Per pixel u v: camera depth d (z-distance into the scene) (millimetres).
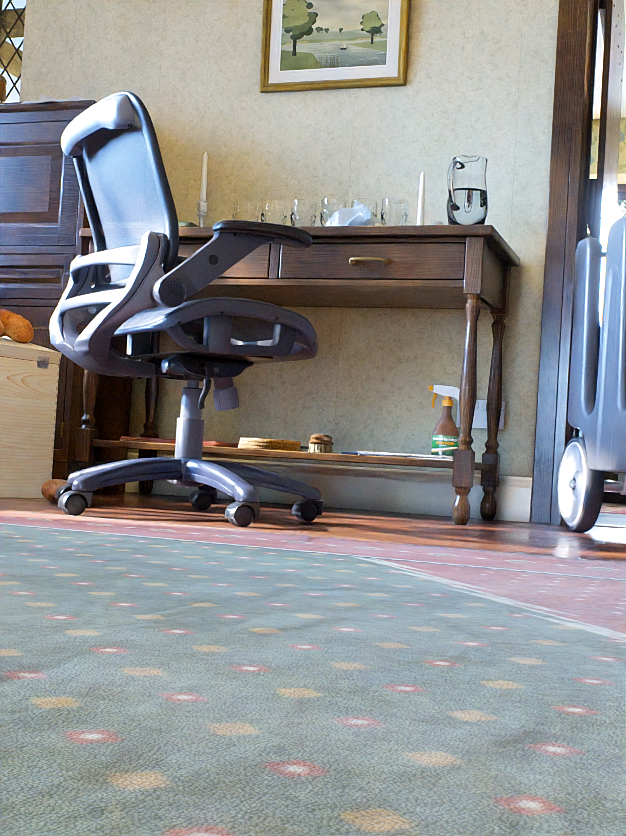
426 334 3557
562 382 3402
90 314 2733
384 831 455
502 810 492
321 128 3708
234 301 2450
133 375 2542
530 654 917
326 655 854
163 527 2142
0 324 2992
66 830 433
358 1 3667
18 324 3073
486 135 3527
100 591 1147
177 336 2396
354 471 3603
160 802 474
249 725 618
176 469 2603
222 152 3820
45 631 884
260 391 3731
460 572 1596
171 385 3838
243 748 569
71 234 3520
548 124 3466
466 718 669
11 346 2969
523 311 3462
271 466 3696
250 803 480
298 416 3683
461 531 2714
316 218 3698
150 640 873
